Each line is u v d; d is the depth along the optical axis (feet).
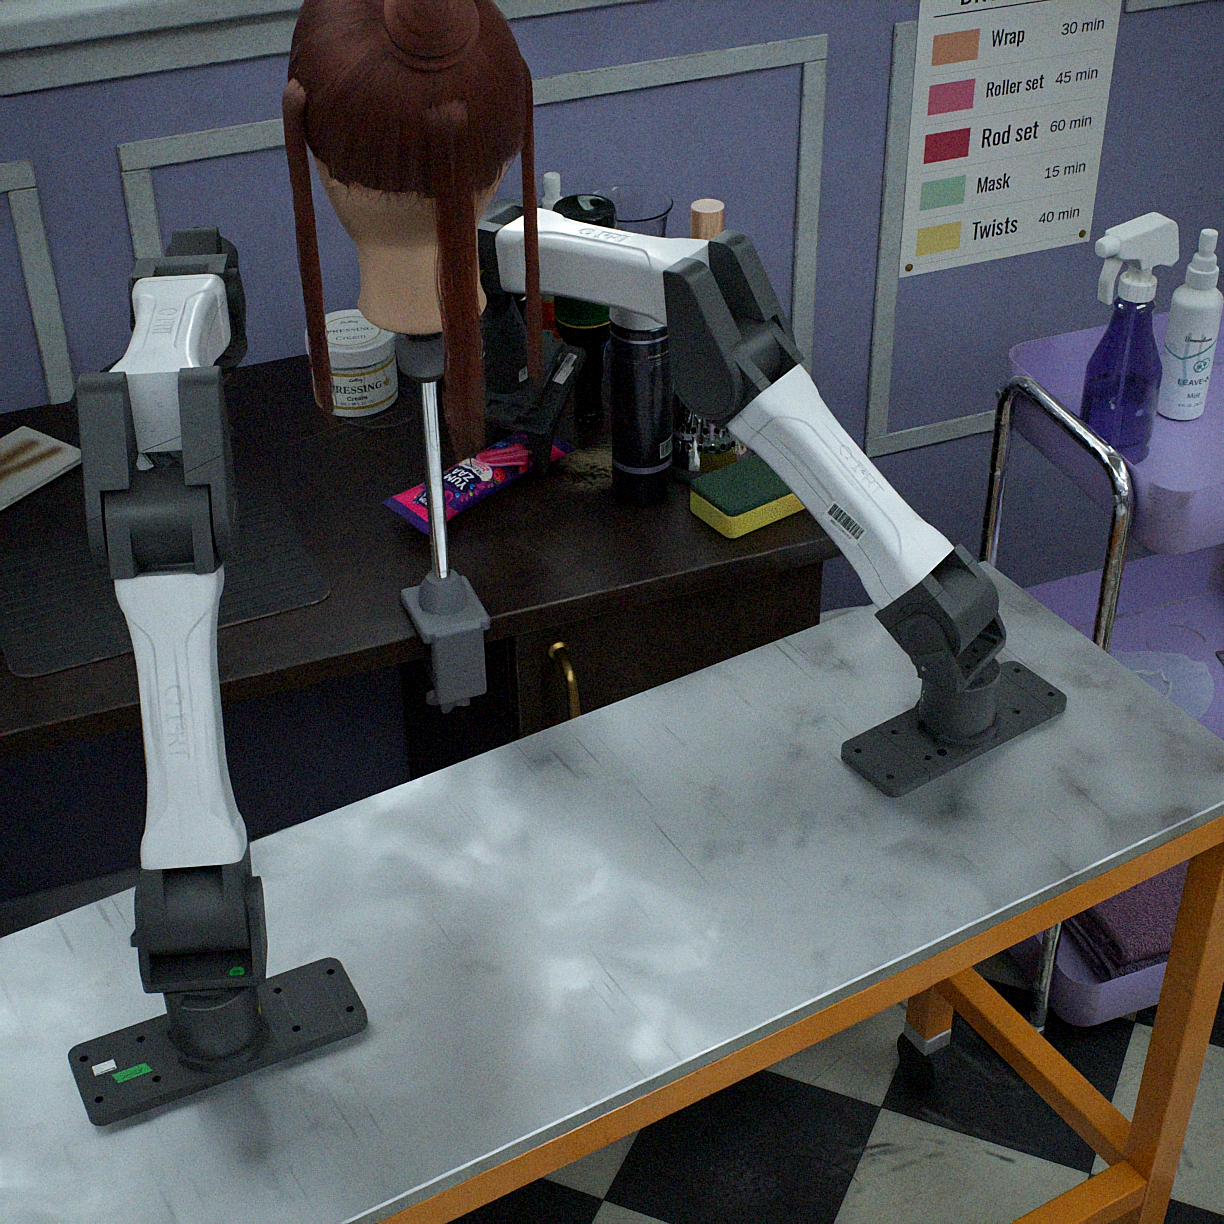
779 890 4.921
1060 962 7.470
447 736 7.032
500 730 6.225
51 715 5.246
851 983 4.674
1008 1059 6.660
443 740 7.116
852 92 7.078
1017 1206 6.890
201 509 4.145
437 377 5.091
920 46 7.072
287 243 6.591
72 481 6.185
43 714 5.249
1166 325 6.759
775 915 4.851
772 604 6.107
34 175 6.129
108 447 4.119
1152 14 7.372
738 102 6.929
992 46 7.183
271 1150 4.290
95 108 6.102
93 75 6.020
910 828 5.099
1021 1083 7.335
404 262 4.769
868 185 7.324
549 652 5.870
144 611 4.174
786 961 4.726
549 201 6.465
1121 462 5.938
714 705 5.515
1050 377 6.685
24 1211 4.164
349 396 6.428
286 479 6.178
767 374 5.193
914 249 7.557
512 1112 4.368
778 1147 7.112
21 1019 4.602
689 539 5.883
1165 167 7.797
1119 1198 6.096
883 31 6.987
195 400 4.126
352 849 5.059
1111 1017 7.222
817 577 6.115
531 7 6.425
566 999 4.636
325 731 7.793
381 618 5.580
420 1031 4.561
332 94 4.425
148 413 4.229
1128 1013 7.250
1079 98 7.453
